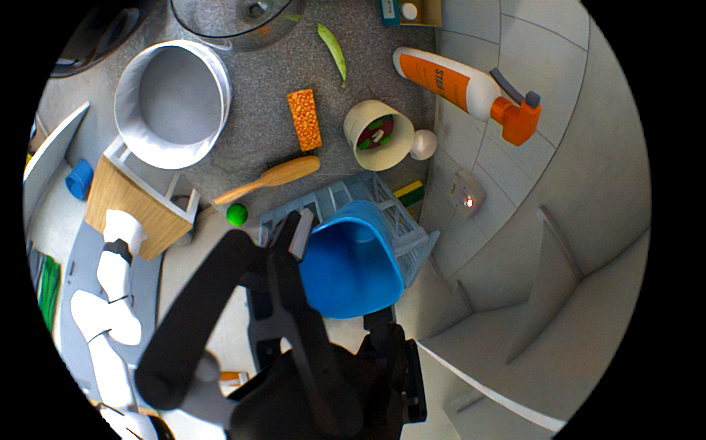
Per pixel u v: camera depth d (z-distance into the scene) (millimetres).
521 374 68
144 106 179
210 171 338
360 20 207
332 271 149
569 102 75
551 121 118
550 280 130
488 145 272
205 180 348
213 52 177
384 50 256
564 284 112
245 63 217
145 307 828
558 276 124
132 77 116
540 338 93
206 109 245
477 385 112
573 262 114
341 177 471
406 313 696
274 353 58
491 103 144
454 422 241
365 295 120
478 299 469
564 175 127
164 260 1304
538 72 101
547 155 147
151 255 508
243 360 702
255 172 381
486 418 169
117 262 258
